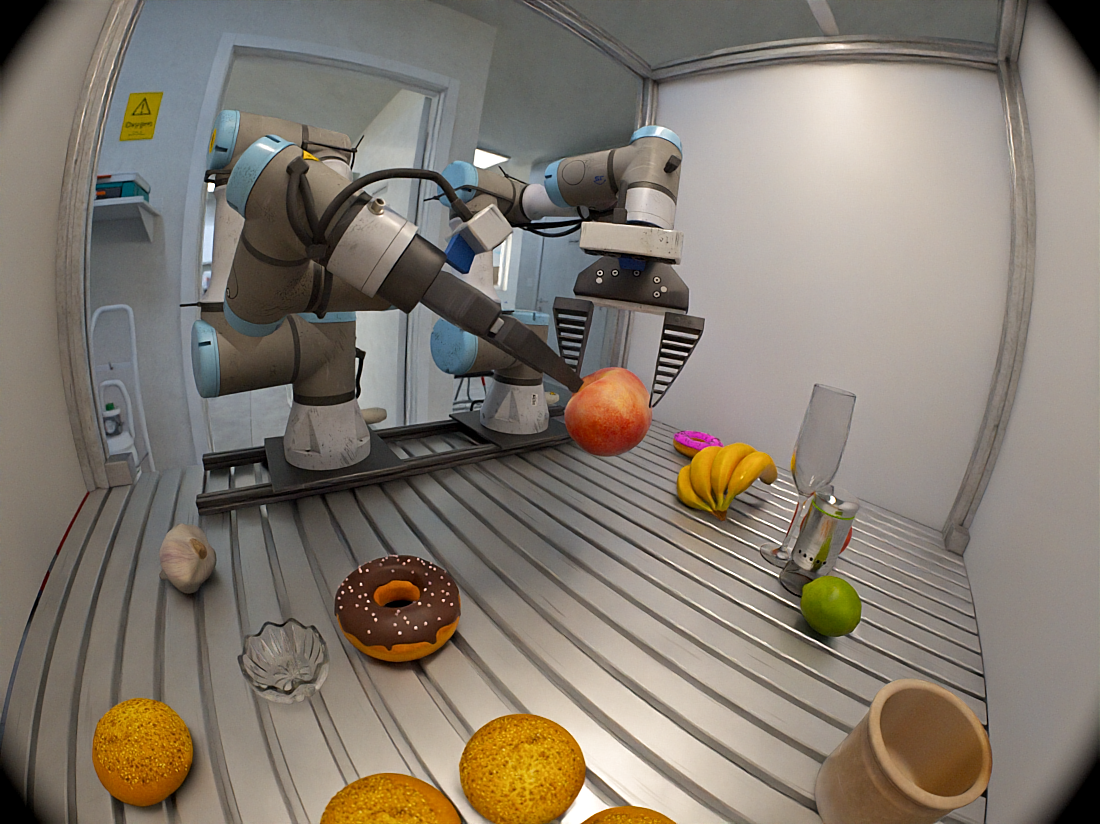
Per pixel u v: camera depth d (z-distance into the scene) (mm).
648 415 363
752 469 492
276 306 269
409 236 245
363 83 1971
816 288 632
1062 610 113
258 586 282
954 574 359
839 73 470
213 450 1332
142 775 81
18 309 152
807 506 567
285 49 934
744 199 706
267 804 118
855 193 531
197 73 760
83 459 294
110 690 126
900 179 457
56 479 226
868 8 683
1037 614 147
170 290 1023
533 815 139
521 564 388
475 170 503
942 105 341
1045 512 193
